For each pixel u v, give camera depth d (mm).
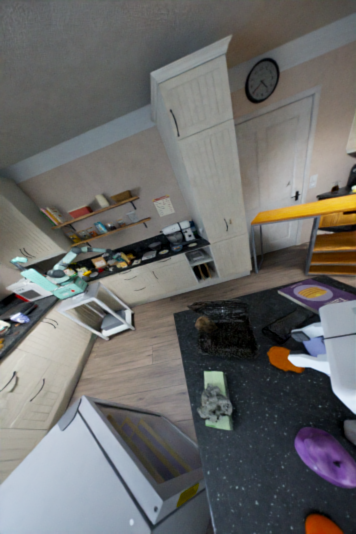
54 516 400
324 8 1041
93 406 622
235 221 1624
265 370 498
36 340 1345
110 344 1890
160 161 1661
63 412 1334
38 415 1124
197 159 1244
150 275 2004
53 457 509
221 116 1094
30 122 1116
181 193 1887
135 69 993
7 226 1635
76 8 626
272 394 441
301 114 1526
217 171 1312
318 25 1170
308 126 1590
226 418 384
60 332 1584
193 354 623
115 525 360
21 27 625
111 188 1784
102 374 1555
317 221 1407
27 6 576
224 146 1208
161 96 1021
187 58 904
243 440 383
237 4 825
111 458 463
